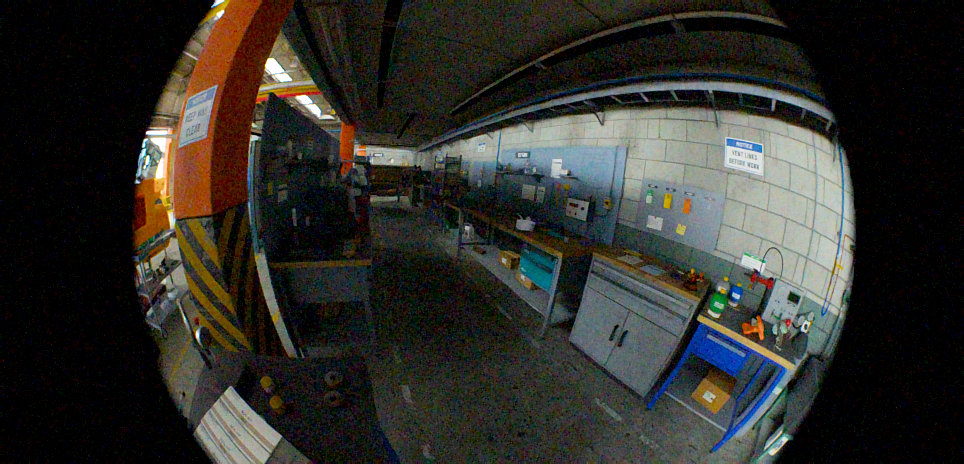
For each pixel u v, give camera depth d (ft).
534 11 3.720
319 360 1.552
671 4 1.753
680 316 3.319
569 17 3.683
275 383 1.033
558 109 7.849
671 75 3.903
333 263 3.768
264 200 2.818
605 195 6.876
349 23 3.573
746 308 2.730
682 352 4.278
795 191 1.463
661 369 3.475
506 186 12.220
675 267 4.726
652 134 5.145
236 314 1.732
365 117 15.714
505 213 10.515
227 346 1.553
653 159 5.260
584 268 6.666
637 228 5.944
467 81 9.151
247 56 1.037
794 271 1.530
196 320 0.463
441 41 5.538
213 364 0.575
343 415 1.108
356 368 1.640
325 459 0.658
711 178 3.753
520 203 11.159
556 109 7.914
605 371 4.964
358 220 6.678
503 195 12.534
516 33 4.913
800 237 1.395
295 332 3.595
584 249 6.155
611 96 5.316
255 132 7.671
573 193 8.134
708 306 3.073
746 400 1.841
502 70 7.706
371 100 11.467
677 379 3.668
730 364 2.026
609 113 6.371
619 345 4.465
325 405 1.120
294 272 3.522
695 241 4.255
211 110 0.833
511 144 11.748
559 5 3.284
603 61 5.458
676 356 4.421
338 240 4.873
